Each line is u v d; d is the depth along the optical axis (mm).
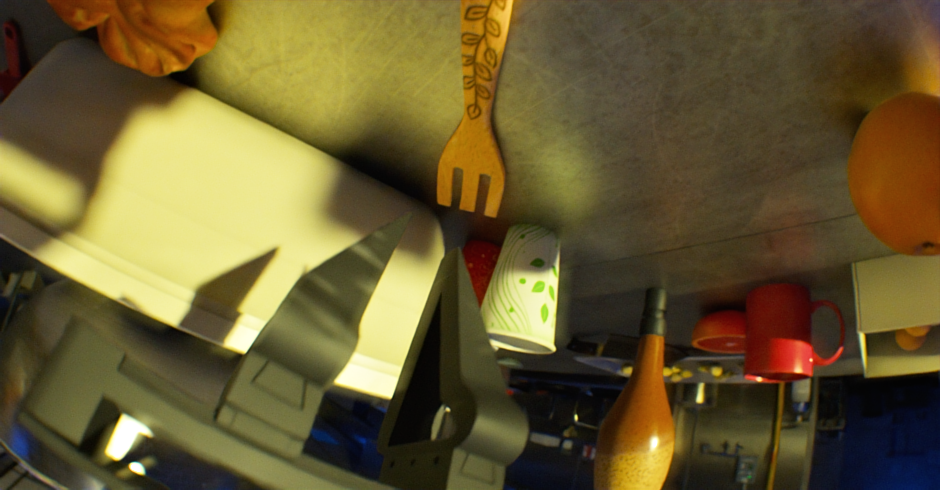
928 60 98
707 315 470
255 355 73
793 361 317
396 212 341
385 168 338
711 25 144
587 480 3539
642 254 379
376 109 263
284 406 72
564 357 1087
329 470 76
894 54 108
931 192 98
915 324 206
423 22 185
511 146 272
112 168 200
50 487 1285
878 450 4304
